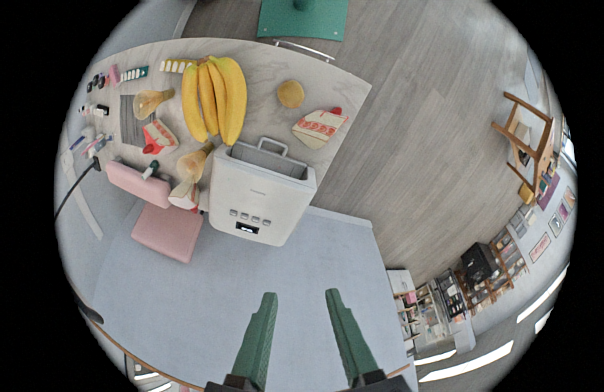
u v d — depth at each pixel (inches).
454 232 88.65
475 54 21.86
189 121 9.60
